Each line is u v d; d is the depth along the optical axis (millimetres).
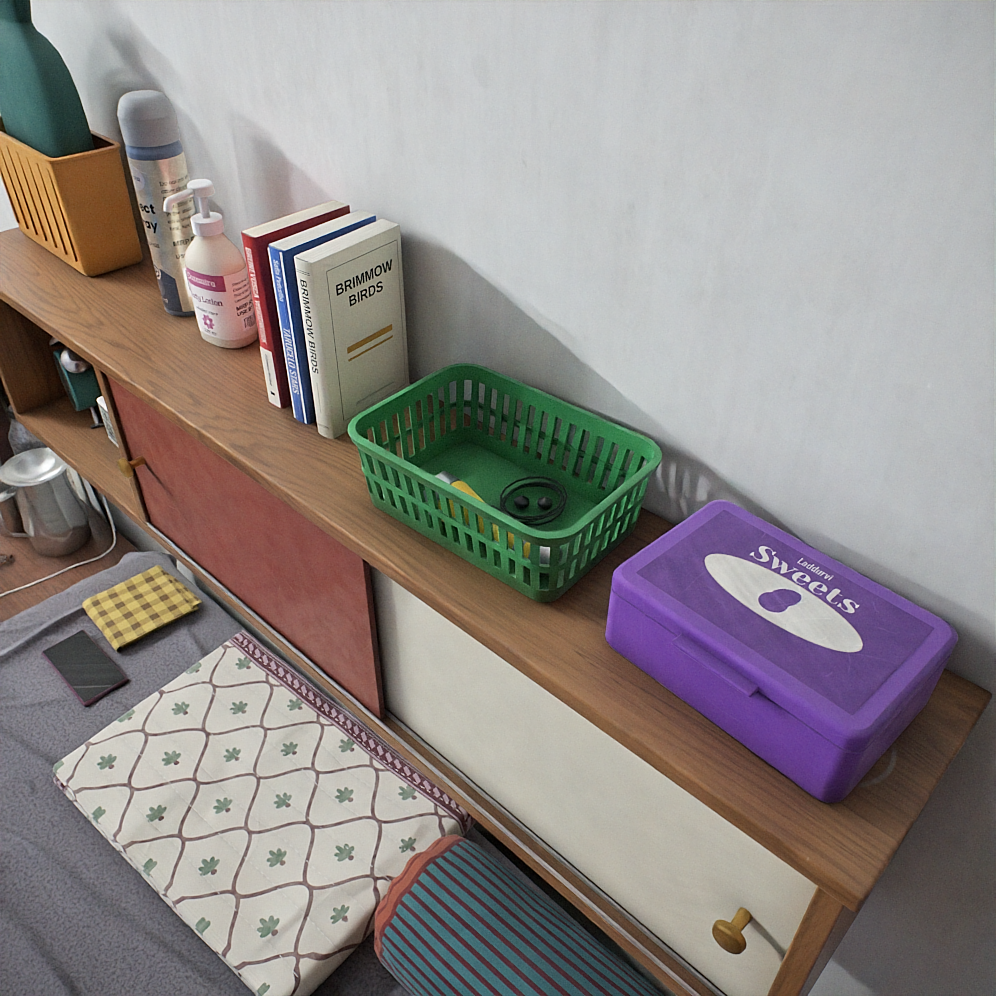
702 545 621
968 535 576
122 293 1090
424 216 803
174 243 985
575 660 629
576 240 692
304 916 1082
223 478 904
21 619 1523
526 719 721
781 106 534
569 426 753
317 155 871
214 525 985
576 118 641
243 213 1016
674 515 754
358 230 791
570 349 750
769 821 530
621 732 585
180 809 1203
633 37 581
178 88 992
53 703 1383
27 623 1513
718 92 558
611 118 620
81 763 1259
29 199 1142
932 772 558
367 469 728
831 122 518
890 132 499
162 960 1078
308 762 1261
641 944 730
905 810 537
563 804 743
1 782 1273
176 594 1554
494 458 816
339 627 870
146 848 1155
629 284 675
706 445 694
